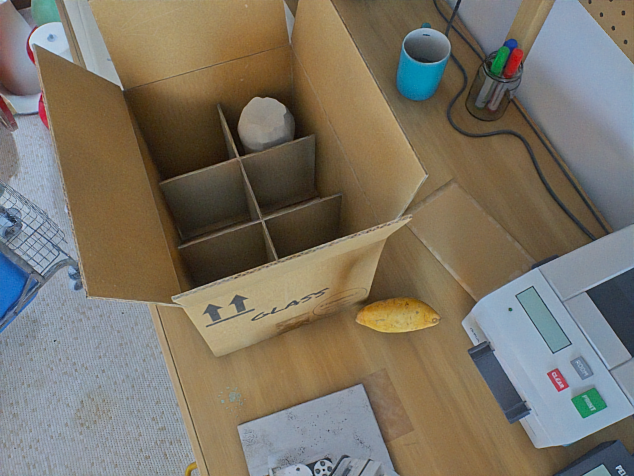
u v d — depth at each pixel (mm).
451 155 920
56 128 543
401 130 520
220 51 696
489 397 750
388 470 465
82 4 995
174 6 641
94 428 1559
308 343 781
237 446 721
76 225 496
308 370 764
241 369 764
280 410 741
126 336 1674
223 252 726
